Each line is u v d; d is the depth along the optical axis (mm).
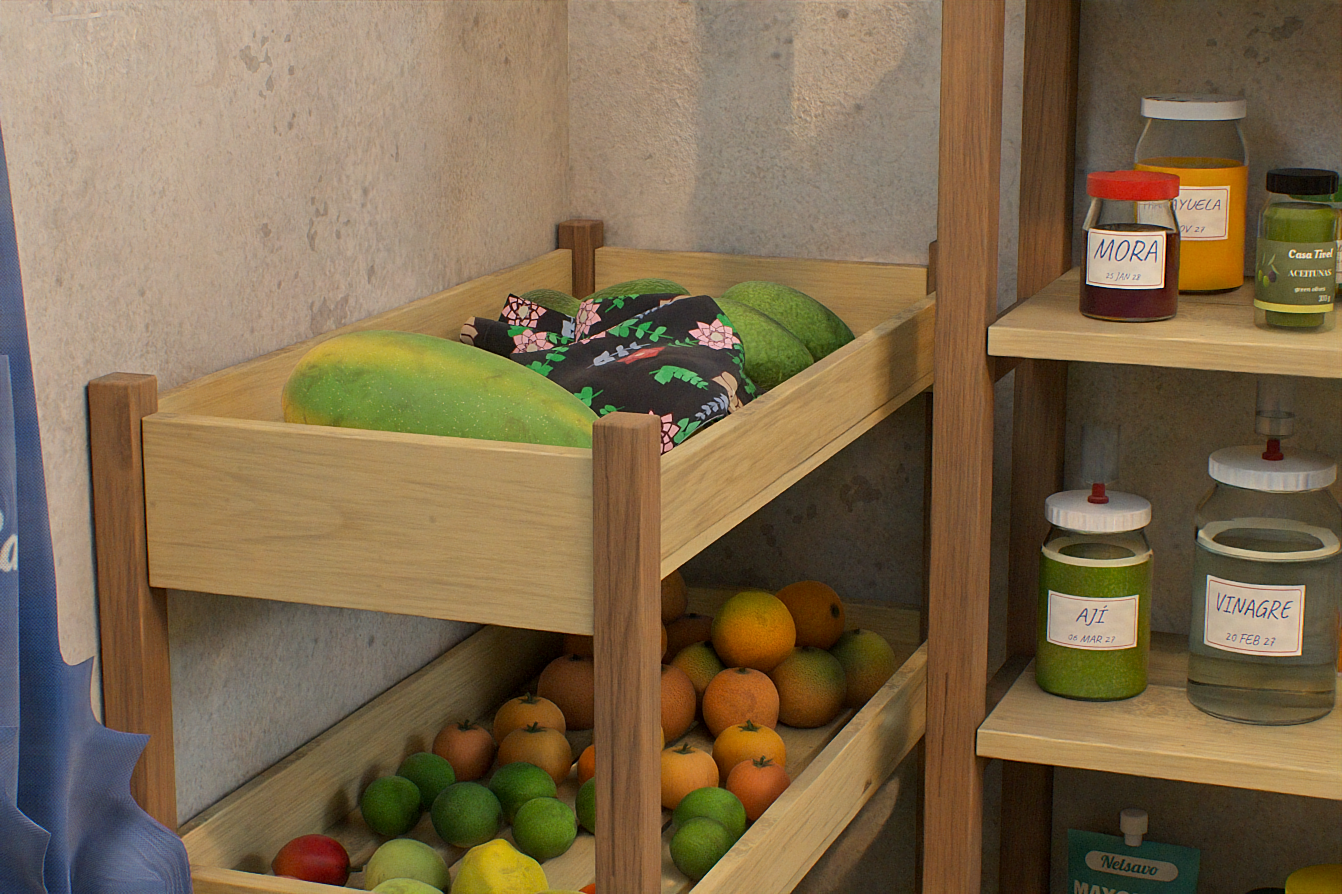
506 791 2108
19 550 1599
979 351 2075
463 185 2310
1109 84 2331
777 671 2351
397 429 1784
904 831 2557
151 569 1783
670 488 1684
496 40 2351
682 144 2488
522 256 2445
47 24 1691
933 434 2104
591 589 1666
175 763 1918
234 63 1918
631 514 1636
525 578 1681
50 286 1718
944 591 2129
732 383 1949
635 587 1645
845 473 2499
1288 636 2129
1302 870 2222
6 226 1559
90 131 1747
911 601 2503
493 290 2340
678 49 2469
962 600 2125
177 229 1862
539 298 2239
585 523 1657
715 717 2300
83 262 1752
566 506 1660
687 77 2471
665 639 2351
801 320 2253
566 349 2018
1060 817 2496
